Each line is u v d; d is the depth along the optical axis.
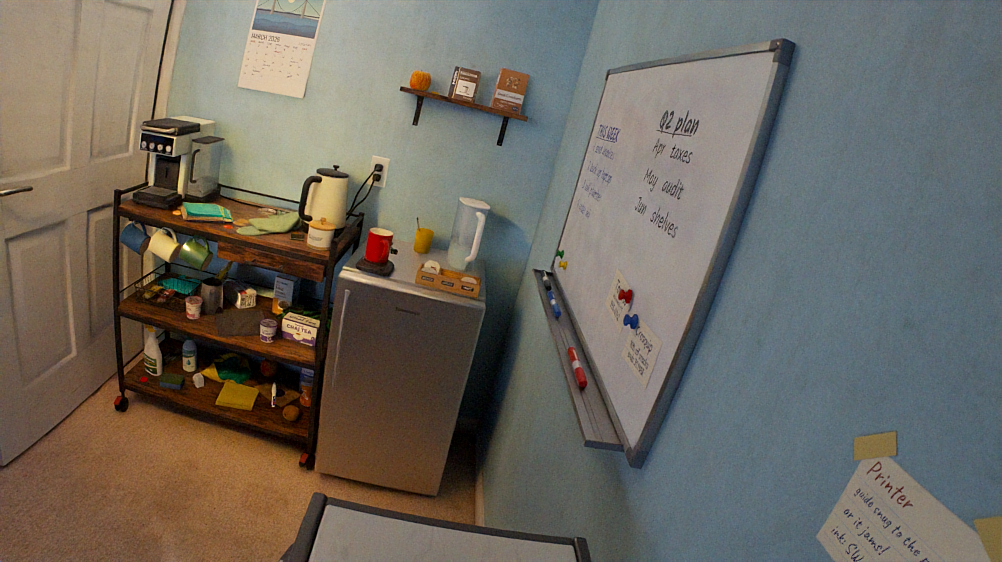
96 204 1.580
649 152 0.937
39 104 1.177
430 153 1.963
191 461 1.655
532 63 1.874
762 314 0.521
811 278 0.452
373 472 1.798
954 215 0.293
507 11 1.806
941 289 0.296
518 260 2.121
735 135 0.626
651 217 0.863
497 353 2.250
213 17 1.722
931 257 0.310
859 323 0.376
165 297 1.746
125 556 1.190
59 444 1.449
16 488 1.246
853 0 0.426
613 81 1.307
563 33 1.842
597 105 1.492
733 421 0.525
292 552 0.463
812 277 0.450
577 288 1.226
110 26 1.375
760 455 0.463
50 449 1.415
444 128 1.936
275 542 1.468
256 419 1.814
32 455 1.366
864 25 0.409
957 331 0.276
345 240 1.792
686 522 0.555
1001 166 0.260
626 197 1.016
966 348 0.266
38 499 1.239
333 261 1.610
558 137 1.970
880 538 0.291
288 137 1.905
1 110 1.073
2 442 1.266
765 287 0.526
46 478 1.311
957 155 0.295
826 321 0.418
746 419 0.503
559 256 1.491
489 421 2.133
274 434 1.812
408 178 1.989
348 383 1.674
